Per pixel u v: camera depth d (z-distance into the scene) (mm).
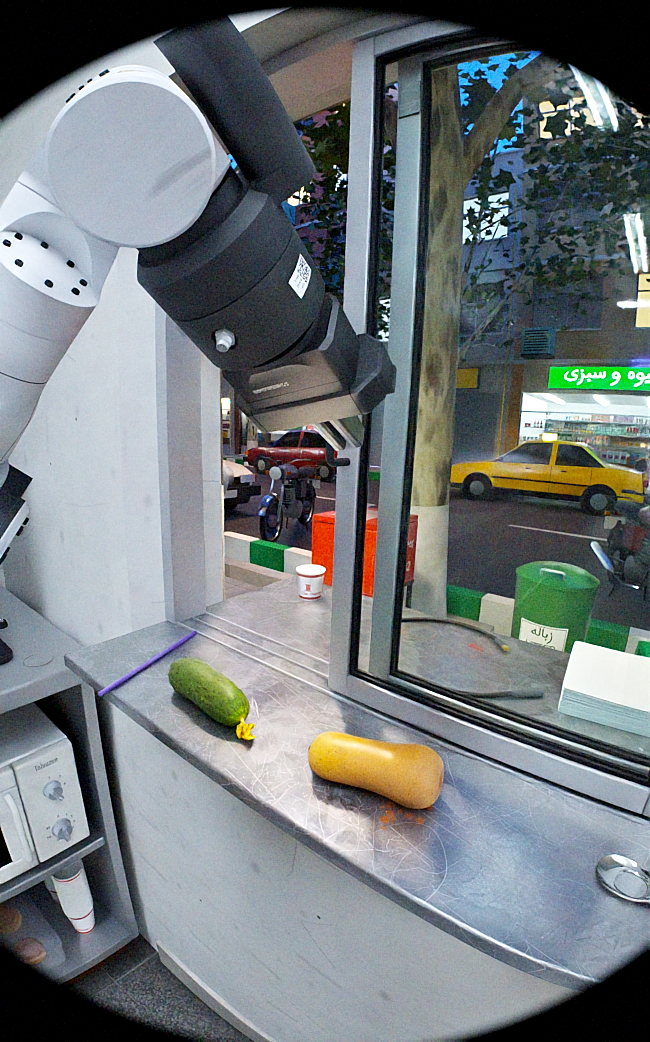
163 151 153
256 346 253
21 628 897
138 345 687
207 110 184
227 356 261
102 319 677
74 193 154
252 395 320
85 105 131
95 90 128
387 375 310
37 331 217
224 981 828
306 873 585
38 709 914
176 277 214
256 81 175
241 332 244
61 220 226
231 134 192
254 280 224
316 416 328
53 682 739
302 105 598
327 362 281
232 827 676
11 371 228
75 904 907
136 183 159
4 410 244
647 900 291
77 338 735
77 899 906
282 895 630
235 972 785
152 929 1008
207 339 251
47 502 906
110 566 773
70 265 237
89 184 153
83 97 128
